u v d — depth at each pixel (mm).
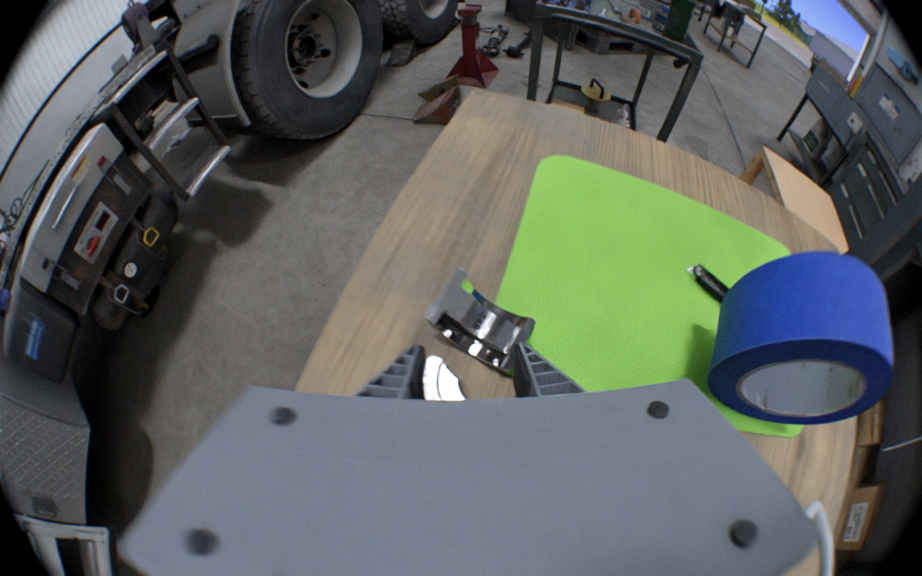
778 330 80
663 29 528
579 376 159
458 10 1338
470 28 1456
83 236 479
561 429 67
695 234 194
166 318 1156
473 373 165
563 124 250
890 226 90
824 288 65
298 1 856
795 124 1863
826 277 66
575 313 174
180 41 716
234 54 805
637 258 187
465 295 150
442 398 138
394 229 207
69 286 444
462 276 149
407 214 212
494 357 156
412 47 1904
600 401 75
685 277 180
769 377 125
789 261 85
